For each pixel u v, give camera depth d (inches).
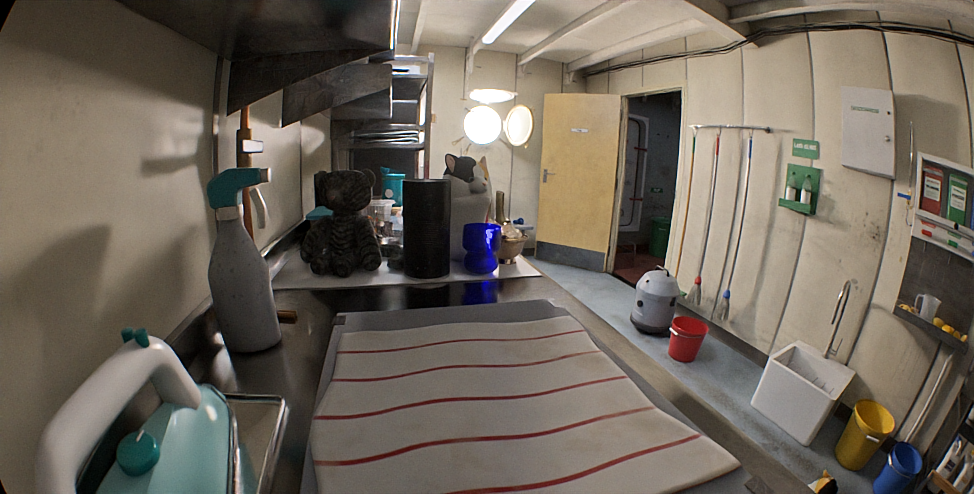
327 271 26.13
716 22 56.95
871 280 40.55
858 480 25.72
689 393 13.75
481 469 9.69
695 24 71.00
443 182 25.10
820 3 32.53
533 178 156.46
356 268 28.79
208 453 6.52
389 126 60.89
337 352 15.60
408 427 11.35
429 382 14.18
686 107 93.63
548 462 10.05
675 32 79.26
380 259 27.77
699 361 76.76
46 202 3.15
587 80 148.48
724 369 72.03
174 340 10.63
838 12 33.20
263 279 14.83
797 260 61.53
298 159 36.97
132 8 4.72
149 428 5.13
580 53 127.22
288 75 17.50
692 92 89.96
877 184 37.45
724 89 77.43
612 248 144.37
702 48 81.24
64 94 2.93
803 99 53.02
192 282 13.90
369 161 88.87
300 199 38.79
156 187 10.26
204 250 15.48
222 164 17.42
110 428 4.78
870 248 40.82
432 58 59.10
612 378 14.78
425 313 20.87
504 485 9.08
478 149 145.15
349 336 17.25
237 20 10.24
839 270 49.46
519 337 18.53
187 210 13.41
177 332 11.25
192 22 8.55
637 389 13.84
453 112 137.25
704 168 90.68
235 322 13.97
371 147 61.04
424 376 14.59
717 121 82.67
